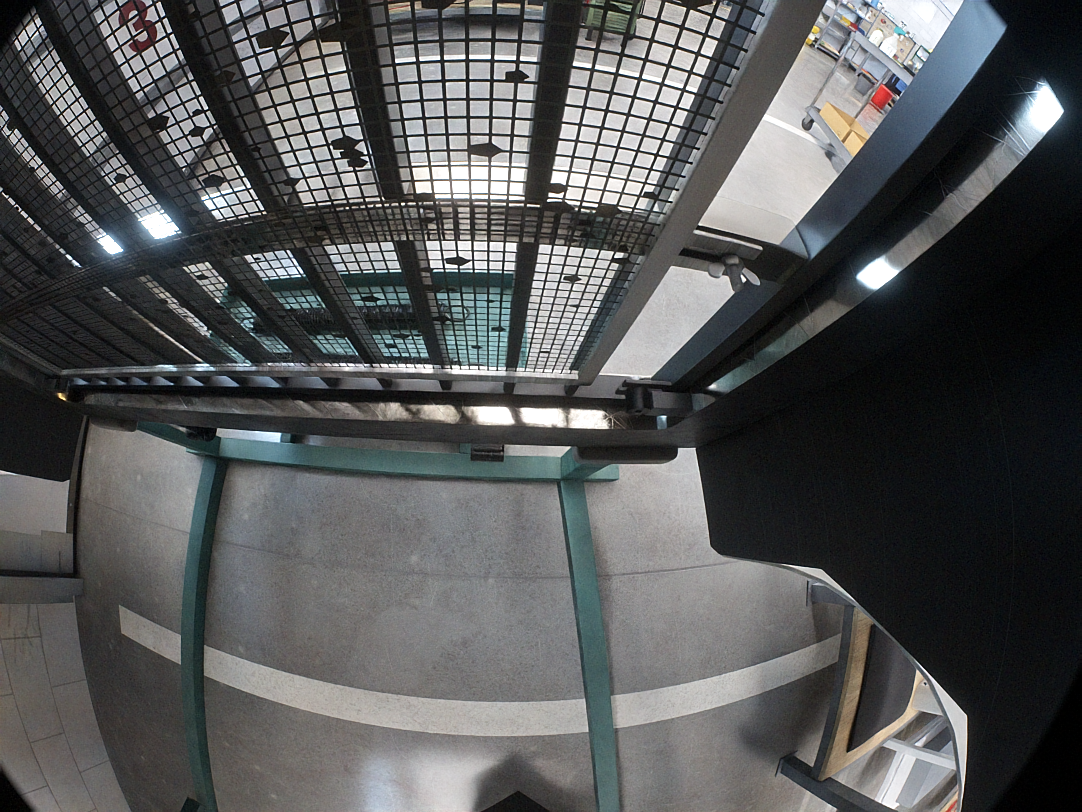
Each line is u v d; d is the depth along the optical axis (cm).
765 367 22.5
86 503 74.2
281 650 72.0
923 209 8.3
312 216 14.1
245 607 74.1
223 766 56.2
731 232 14.7
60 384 29.7
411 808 60.7
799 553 27.8
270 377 33.4
